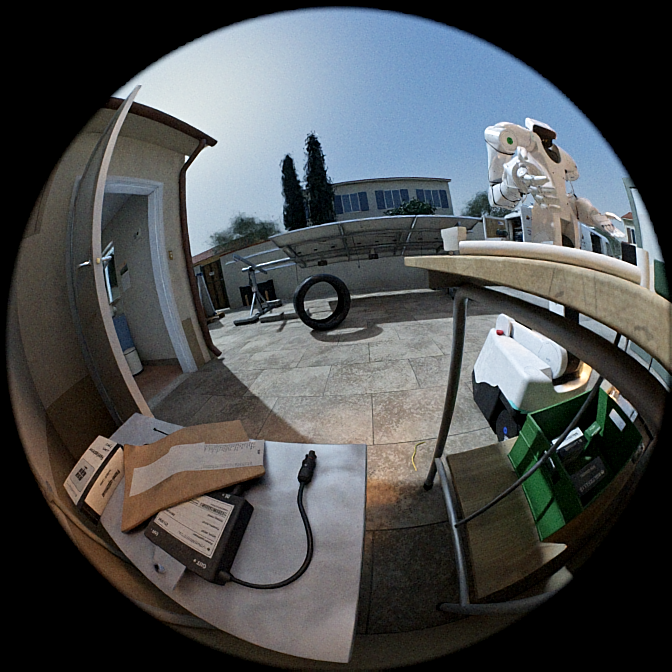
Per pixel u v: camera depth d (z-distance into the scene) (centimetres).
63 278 37.5
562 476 16.3
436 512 47.6
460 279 32.1
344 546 14.1
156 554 6.6
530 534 15.7
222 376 167.0
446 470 62.6
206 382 159.0
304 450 28.4
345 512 18.3
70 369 47.5
